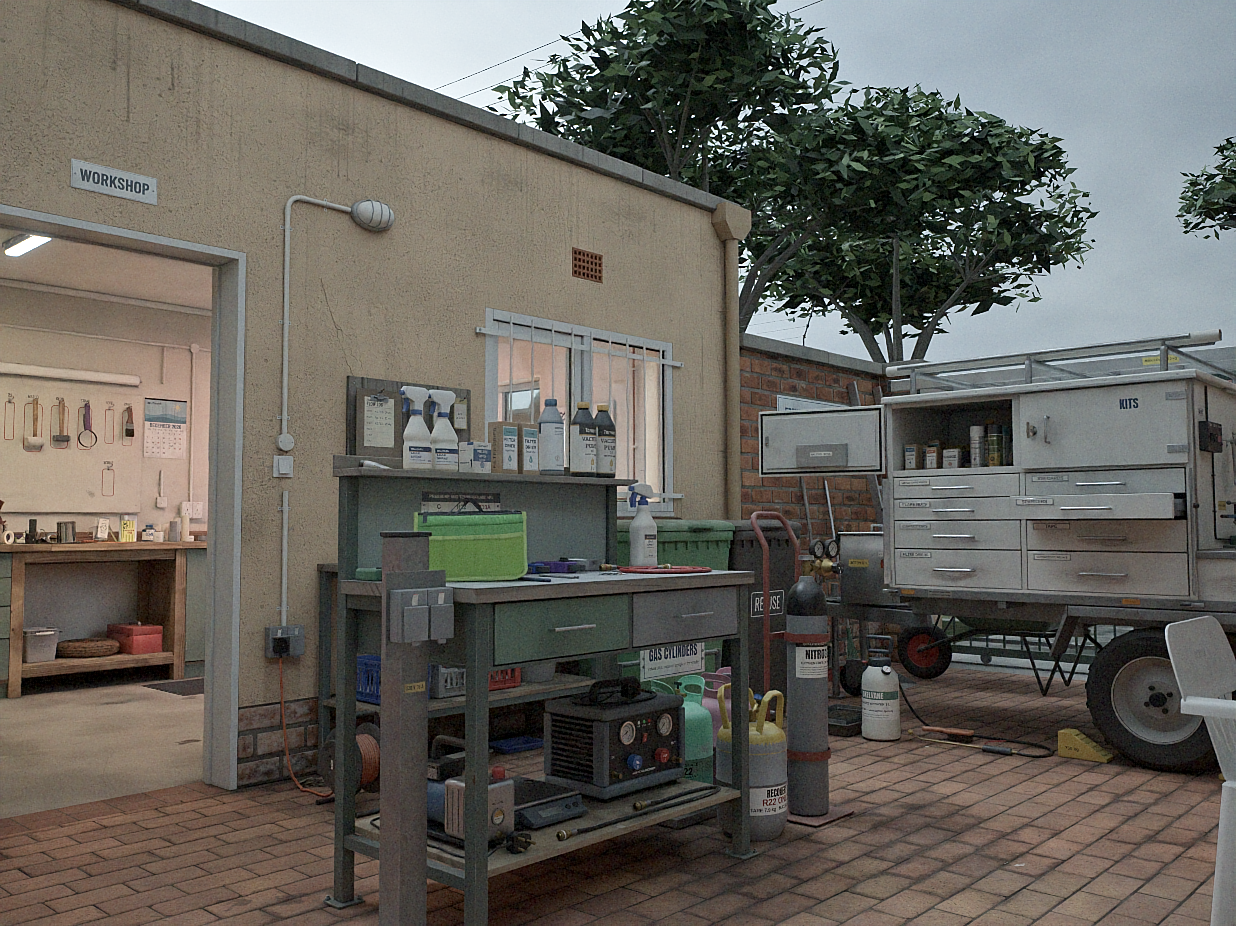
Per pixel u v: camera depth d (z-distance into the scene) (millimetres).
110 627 7021
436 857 2593
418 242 4771
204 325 7776
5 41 3542
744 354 6603
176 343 7616
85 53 3732
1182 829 3466
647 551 3464
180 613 6940
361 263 4543
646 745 3187
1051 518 4398
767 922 2668
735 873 3044
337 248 4458
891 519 5093
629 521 4849
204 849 3287
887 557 5071
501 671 4664
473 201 5019
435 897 2854
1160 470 4287
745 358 6601
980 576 4781
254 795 3940
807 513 6946
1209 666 2577
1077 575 4492
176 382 7604
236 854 3238
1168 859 3159
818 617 3626
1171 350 4383
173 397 7583
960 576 4845
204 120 4047
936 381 5270
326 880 2994
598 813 2946
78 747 4802
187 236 3979
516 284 5201
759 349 6641
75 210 3685
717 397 6368
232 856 3214
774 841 3350
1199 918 2687
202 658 7037
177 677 6909
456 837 2628
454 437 3067
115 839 3398
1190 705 2349
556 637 2652
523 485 3351
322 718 4266
